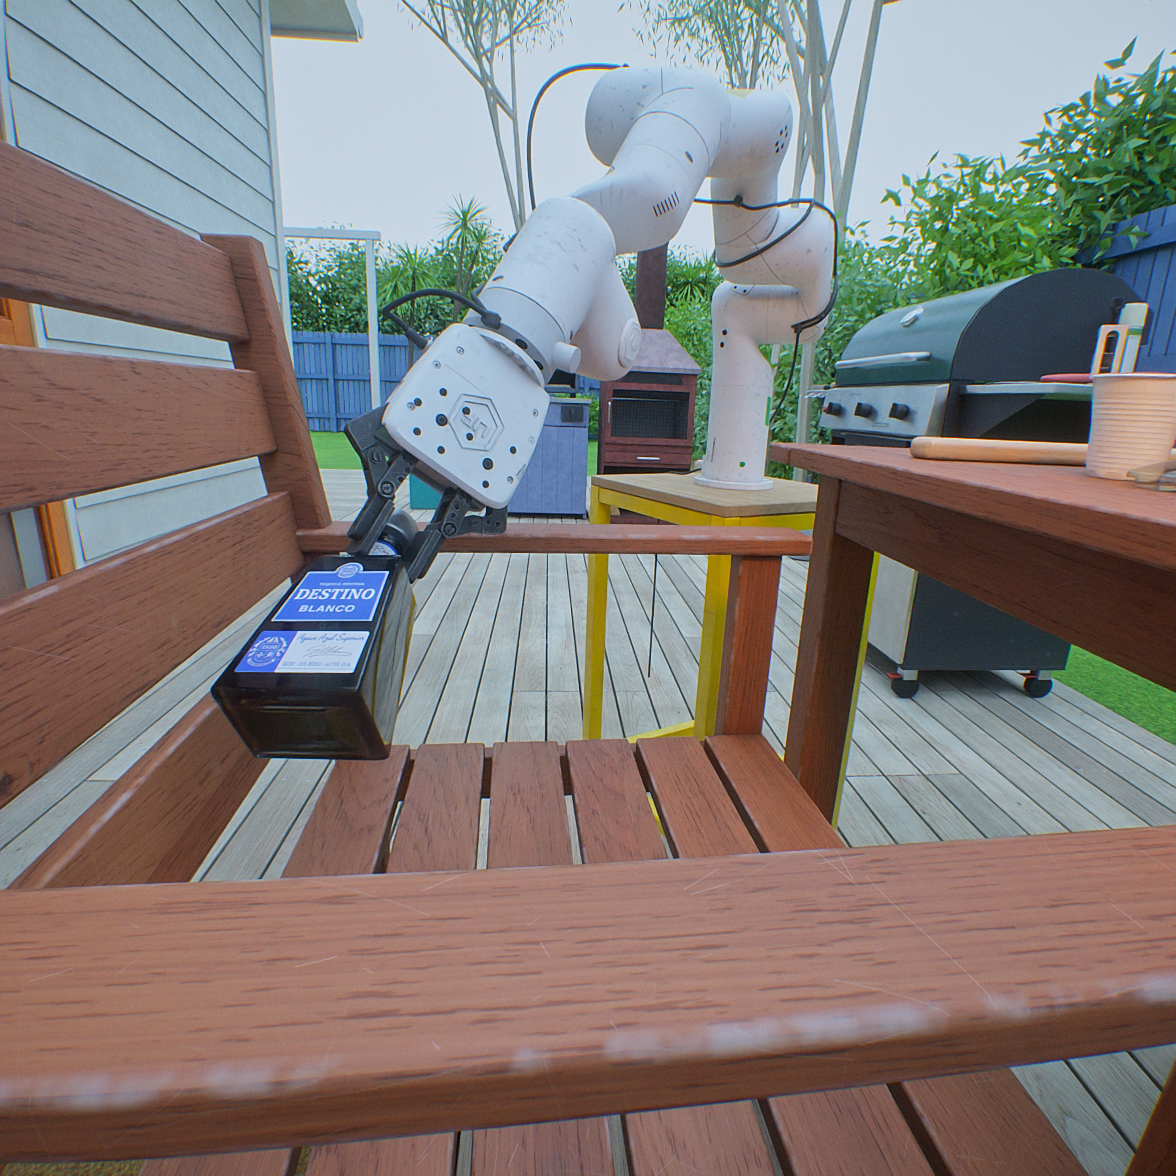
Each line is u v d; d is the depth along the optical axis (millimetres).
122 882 288
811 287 878
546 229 472
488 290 464
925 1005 135
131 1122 112
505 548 602
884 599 1887
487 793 682
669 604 2670
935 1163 308
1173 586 324
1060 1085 782
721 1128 312
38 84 1602
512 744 662
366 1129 120
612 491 1075
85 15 1758
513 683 1942
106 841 282
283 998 130
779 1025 129
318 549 580
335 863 481
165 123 2159
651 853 508
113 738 1483
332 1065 118
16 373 272
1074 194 3889
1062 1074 796
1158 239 3543
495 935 148
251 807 1262
